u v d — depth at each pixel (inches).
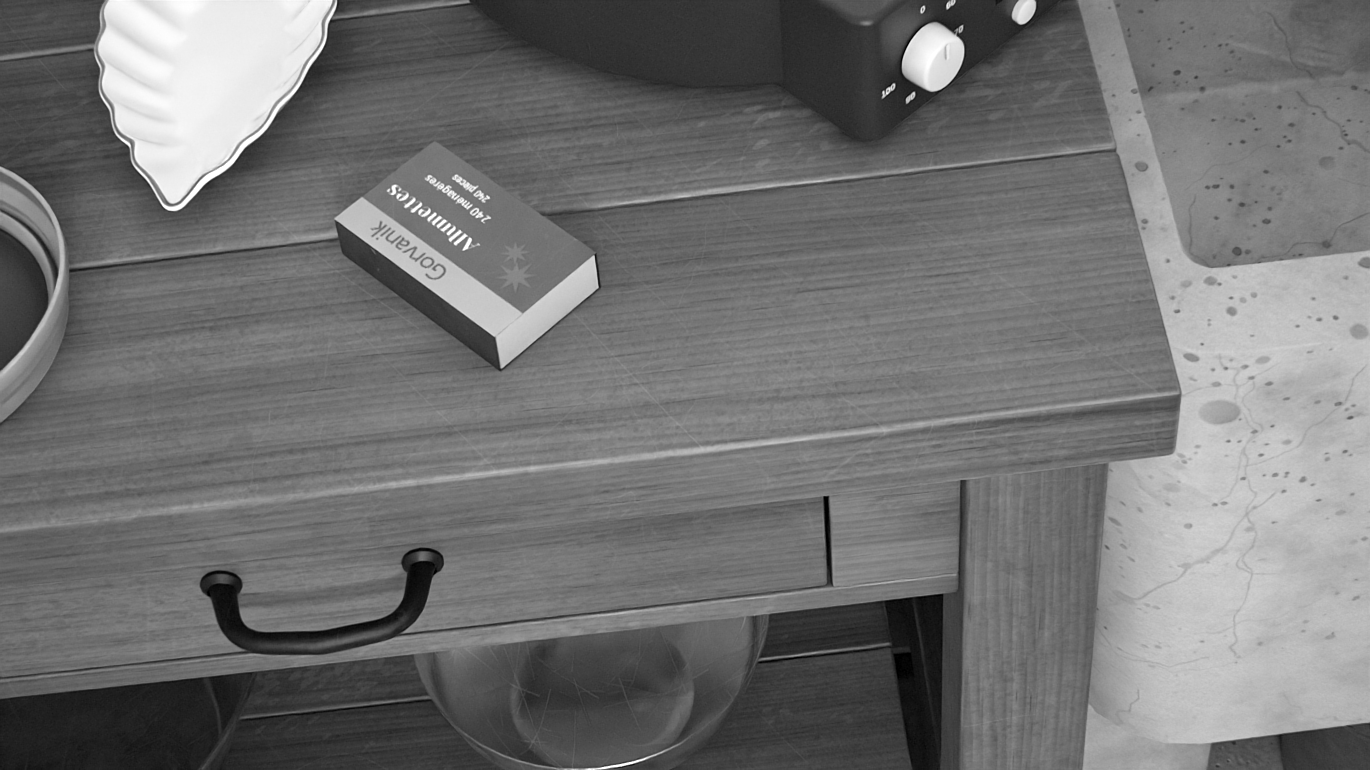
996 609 53.94
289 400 49.46
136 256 52.10
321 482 48.19
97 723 74.74
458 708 71.57
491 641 54.25
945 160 51.97
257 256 51.81
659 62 52.42
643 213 51.71
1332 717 61.96
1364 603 58.44
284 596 52.63
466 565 52.34
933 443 48.35
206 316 50.93
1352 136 71.11
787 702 73.61
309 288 51.17
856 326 49.50
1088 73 53.15
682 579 53.22
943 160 51.97
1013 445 48.58
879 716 73.09
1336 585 57.81
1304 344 51.47
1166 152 71.27
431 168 51.57
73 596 52.12
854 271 50.35
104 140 54.18
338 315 50.68
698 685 73.32
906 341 49.18
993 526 51.91
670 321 49.93
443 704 70.82
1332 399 52.81
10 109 54.99
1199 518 55.62
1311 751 77.57
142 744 74.19
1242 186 70.29
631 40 52.19
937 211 51.14
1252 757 82.25
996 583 53.29
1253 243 69.01
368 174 52.96
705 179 52.14
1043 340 48.93
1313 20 70.94
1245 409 52.82
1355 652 59.92
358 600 52.90
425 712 74.34
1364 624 59.08
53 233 51.50
